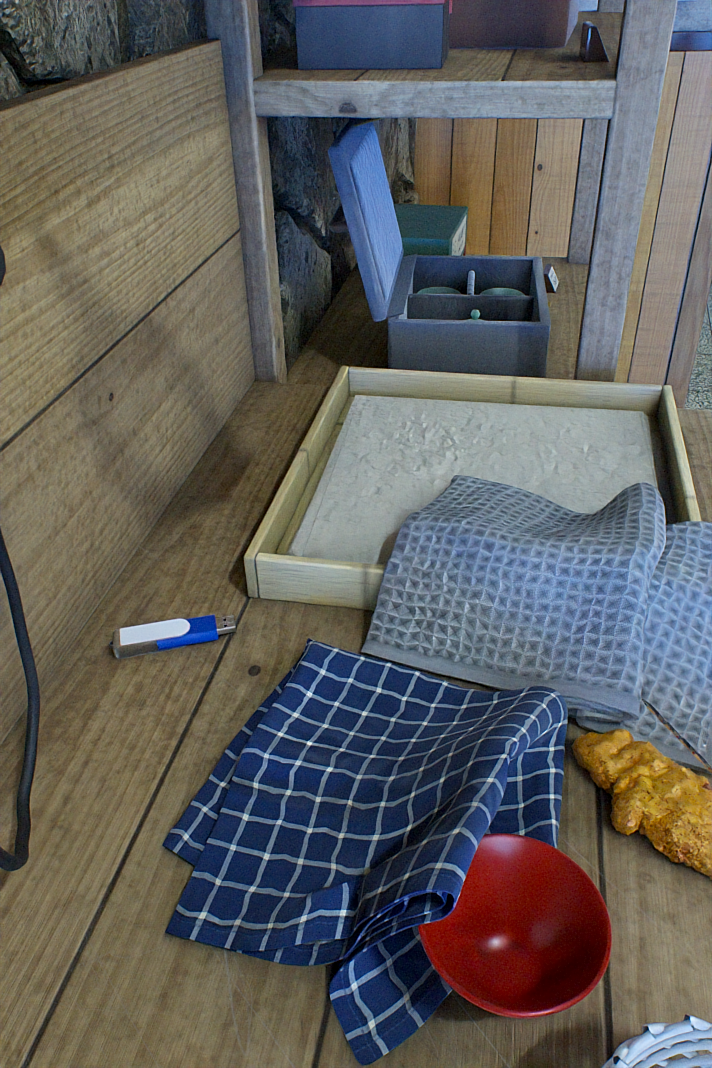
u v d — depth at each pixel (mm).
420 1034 356
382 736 476
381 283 913
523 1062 346
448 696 500
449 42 868
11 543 477
